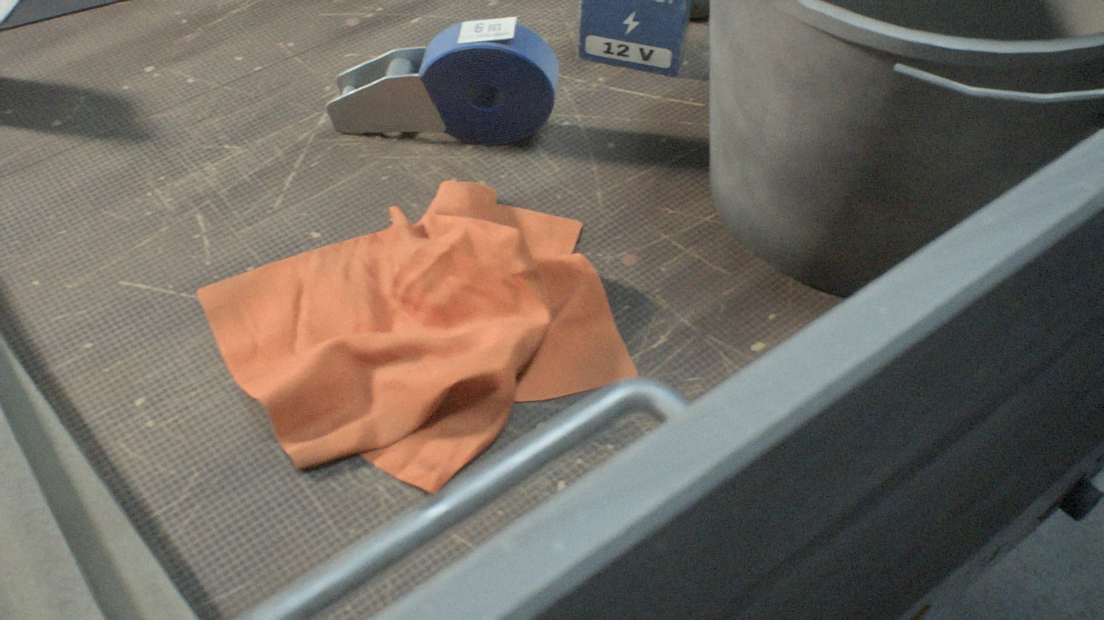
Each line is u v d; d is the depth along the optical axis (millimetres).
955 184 707
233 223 857
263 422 734
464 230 782
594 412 395
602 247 843
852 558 492
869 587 558
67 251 836
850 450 397
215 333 783
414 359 745
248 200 874
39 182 886
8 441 670
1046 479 679
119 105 950
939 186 707
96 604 601
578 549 315
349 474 708
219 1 1054
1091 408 635
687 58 1000
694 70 989
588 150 916
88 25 1027
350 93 899
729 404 349
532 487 703
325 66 989
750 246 832
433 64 870
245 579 659
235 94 961
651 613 366
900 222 738
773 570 440
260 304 801
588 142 923
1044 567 1278
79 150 912
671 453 337
